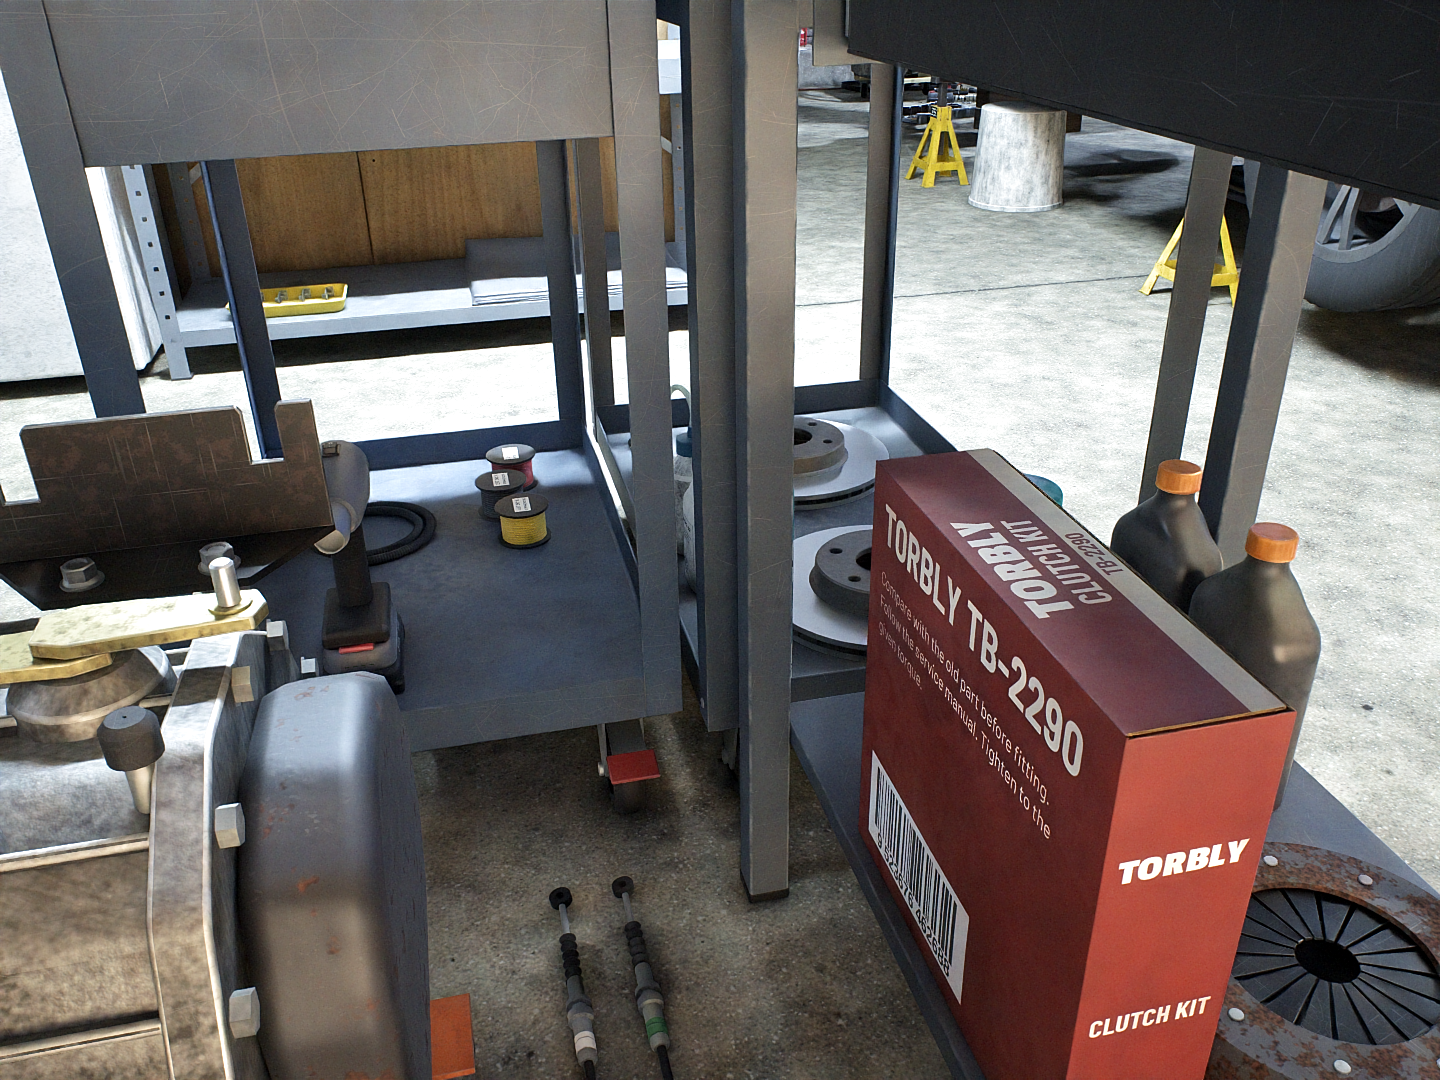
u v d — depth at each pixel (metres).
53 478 0.512
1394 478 1.942
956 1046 0.741
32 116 0.817
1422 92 0.278
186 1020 0.345
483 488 1.537
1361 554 1.714
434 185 2.910
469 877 1.167
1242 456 1.021
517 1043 0.991
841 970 1.053
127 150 0.845
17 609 1.655
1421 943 0.749
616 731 1.184
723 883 1.152
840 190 4.136
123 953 0.351
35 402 2.401
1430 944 0.746
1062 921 0.590
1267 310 0.961
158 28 0.816
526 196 2.971
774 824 1.088
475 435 1.728
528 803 1.264
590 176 1.641
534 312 2.613
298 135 0.866
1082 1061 0.605
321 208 2.875
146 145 0.846
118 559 0.525
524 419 2.258
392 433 2.209
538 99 0.892
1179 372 1.076
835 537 1.389
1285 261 0.944
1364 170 0.298
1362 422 2.158
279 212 2.857
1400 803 1.234
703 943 1.085
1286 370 0.991
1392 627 1.538
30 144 0.824
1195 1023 0.612
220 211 1.517
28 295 2.327
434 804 1.266
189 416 0.513
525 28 0.868
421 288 2.721
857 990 1.033
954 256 3.288
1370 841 0.897
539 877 1.165
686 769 1.310
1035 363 2.482
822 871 1.164
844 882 1.150
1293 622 0.852
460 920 1.116
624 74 0.892
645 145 0.919
